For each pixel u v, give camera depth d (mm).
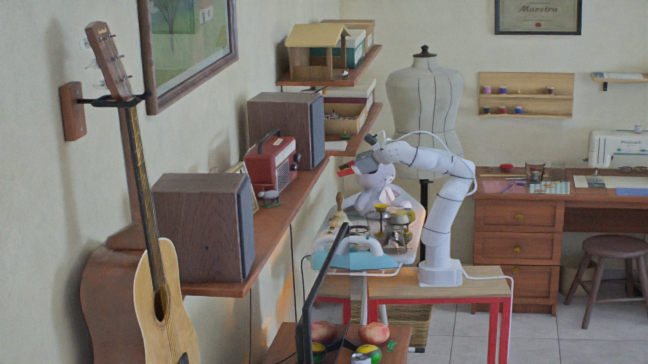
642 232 5189
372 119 4149
